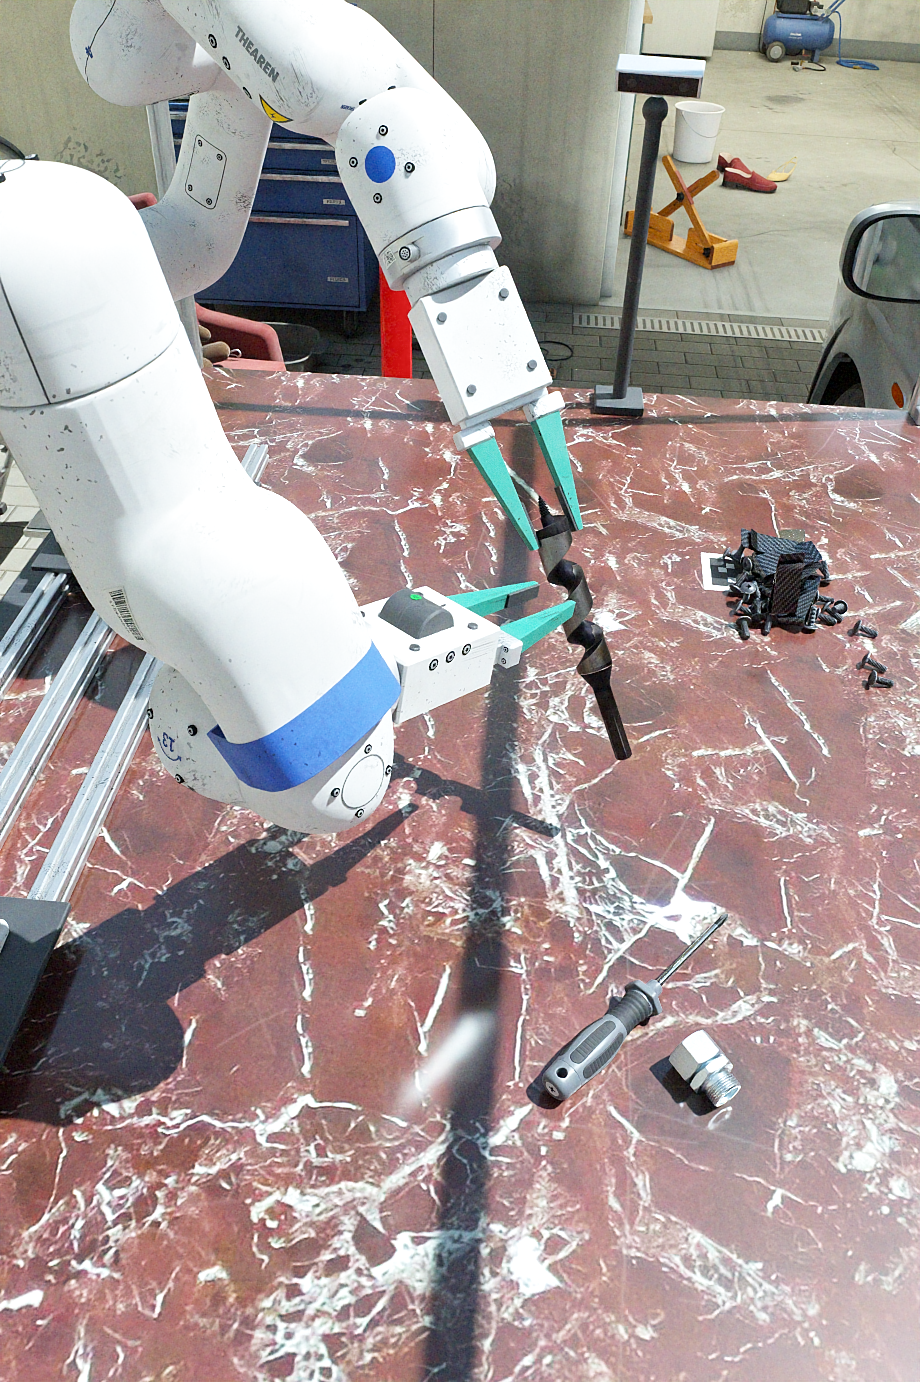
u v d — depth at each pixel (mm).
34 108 3723
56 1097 606
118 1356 504
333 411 1279
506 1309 527
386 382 1345
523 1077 625
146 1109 602
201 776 484
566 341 3756
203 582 387
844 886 741
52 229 332
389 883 733
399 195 619
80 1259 538
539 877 741
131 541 398
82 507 389
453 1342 514
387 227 630
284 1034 642
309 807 456
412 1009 658
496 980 676
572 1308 528
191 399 391
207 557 387
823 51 8441
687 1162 587
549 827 777
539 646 939
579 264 3932
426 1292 532
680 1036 648
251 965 679
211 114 830
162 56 697
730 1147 594
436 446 1217
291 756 426
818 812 795
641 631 960
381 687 449
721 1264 546
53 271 335
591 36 3435
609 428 1264
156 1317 519
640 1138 598
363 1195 569
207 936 695
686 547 1069
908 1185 579
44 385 355
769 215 5001
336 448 1208
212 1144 588
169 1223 554
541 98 3572
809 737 858
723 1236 557
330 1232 553
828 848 768
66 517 396
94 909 709
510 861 751
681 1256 548
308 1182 573
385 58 664
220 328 3111
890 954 698
